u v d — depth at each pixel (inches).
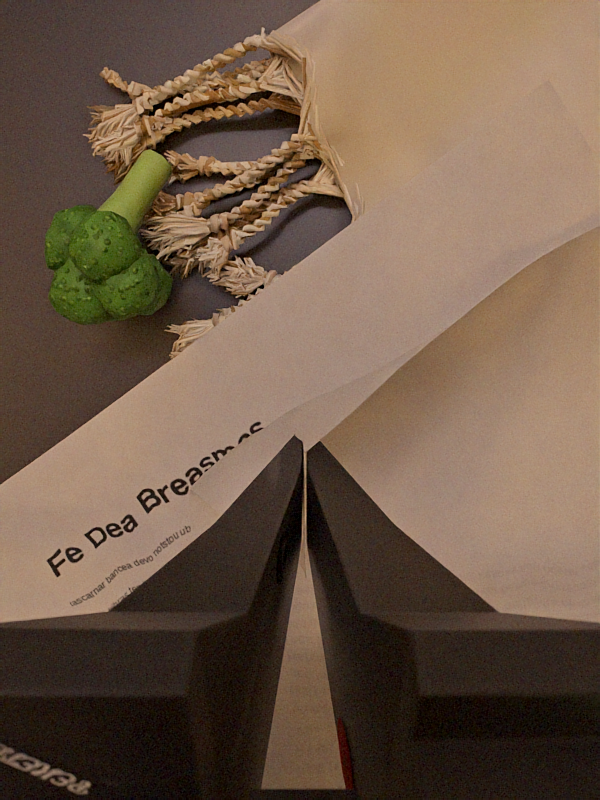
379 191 6.17
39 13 6.80
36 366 7.04
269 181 6.35
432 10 5.84
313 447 4.64
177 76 6.71
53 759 1.97
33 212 6.94
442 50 6.01
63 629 2.00
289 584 4.17
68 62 6.81
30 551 7.13
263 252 6.74
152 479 6.86
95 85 6.80
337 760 4.89
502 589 5.84
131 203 6.00
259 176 6.25
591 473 5.89
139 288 5.70
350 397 4.52
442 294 5.95
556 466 5.93
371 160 6.21
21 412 7.09
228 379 6.51
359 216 6.19
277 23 6.59
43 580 7.14
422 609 2.83
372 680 2.64
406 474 6.14
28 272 6.99
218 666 2.33
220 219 6.44
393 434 6.03
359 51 5.80
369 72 5.87
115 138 6.36
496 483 6.02
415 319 6.03
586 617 5.63
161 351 6.90
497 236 5.80
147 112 6.66
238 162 6.47
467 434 5.98
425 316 6.01
